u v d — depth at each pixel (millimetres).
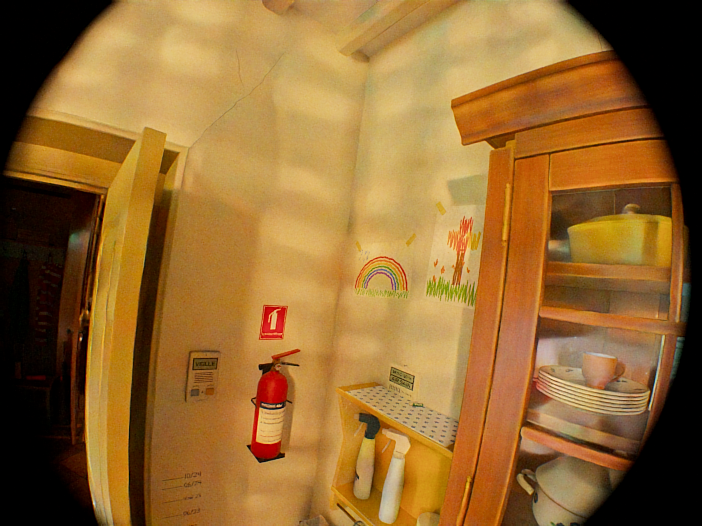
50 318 2607
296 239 1185
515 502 589
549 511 412
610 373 439
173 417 939
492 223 496
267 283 1121
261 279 1106
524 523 517
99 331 691
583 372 471
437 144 998
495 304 476
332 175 1273
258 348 1113
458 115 527
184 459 961
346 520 1103
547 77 397
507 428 432
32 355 2515
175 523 937
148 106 847
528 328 431
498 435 440
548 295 651
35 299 2544
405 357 997
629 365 508
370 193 1238
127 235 495
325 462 1249
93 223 2573
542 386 481
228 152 1008
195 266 966
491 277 487
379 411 825
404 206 1083
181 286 943
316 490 1272
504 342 456
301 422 1243
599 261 438
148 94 843
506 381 445
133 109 823
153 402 883
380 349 1089
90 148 916
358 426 1026
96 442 648
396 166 1139
